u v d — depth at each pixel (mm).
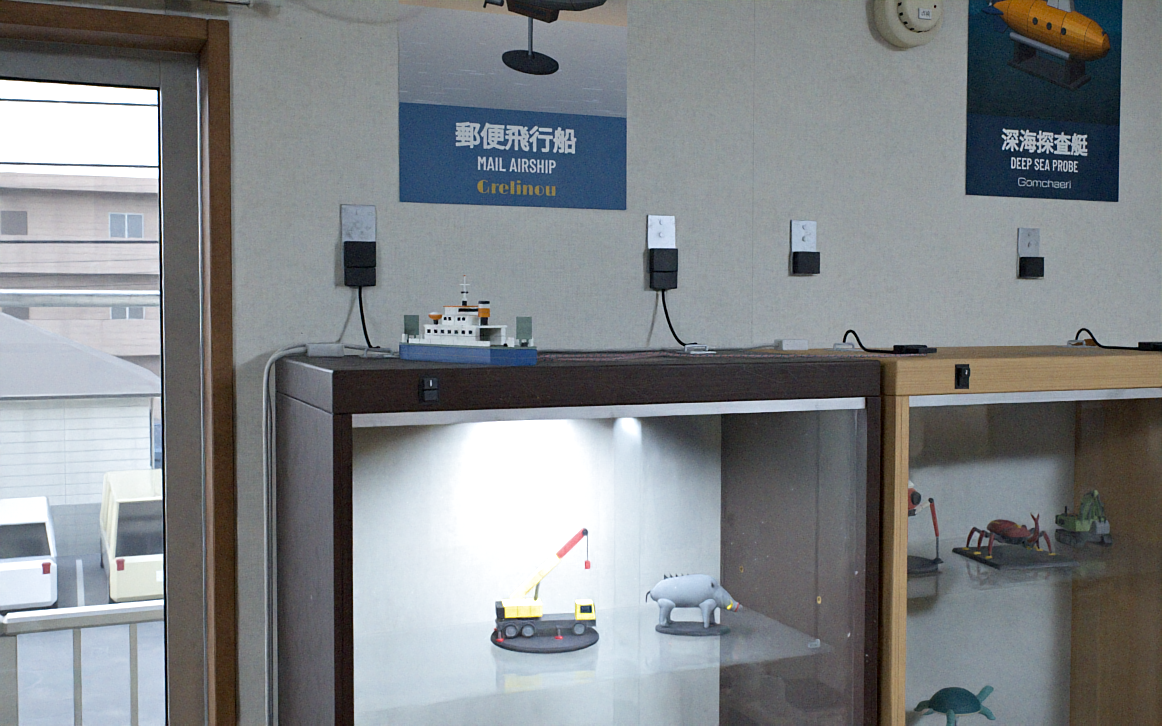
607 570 1589
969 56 1808
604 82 1579
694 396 1259
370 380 1126
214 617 1408
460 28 1501
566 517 1563
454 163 1505
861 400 1346
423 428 1484
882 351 1542
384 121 1470
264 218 1420
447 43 1495
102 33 1347
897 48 1758
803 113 1701
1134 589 1793
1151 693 1767
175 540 1477
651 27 1604
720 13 1643
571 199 1568
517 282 1545
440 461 1494
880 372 1385
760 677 1562
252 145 1411
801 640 1347
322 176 1444
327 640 1151
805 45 1698
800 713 1477
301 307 1440
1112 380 1484
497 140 1526
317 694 1202
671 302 1632
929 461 1786
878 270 1761
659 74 1611
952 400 1395
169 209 1459
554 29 1549
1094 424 1858
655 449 1609
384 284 1478
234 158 1404
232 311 1410
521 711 1550
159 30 1358
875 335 1764
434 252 1501
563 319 1572
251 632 1433
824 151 1717
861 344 1585
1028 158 1859
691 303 1644
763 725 1557
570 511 1565
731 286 1667
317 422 1181
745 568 1593
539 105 1546
